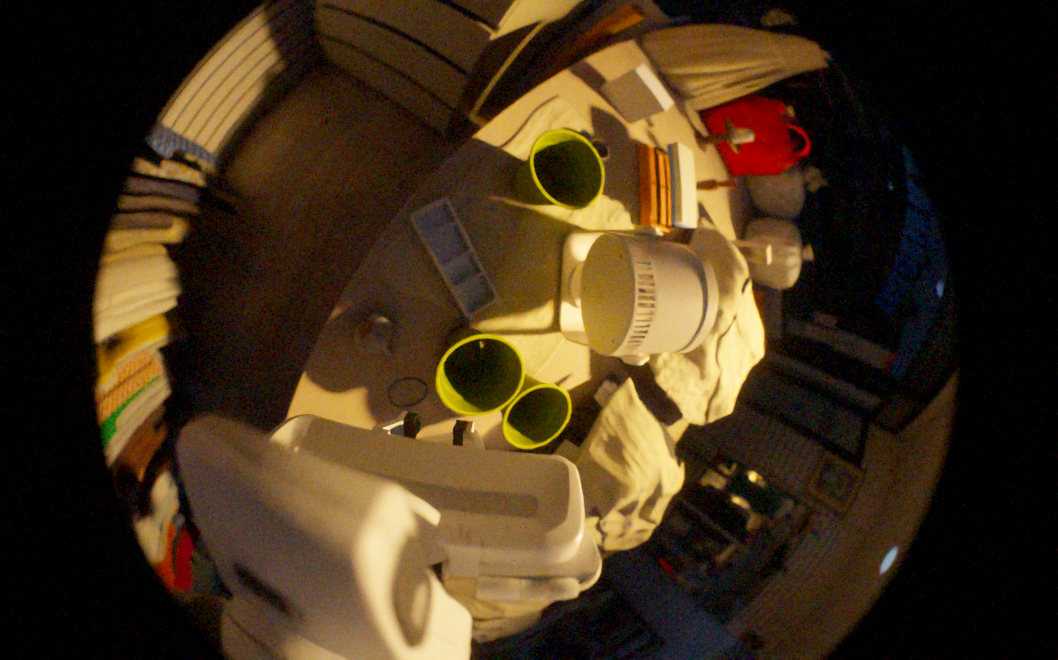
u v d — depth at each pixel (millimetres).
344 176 796
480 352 433
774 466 1717
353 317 333
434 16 249
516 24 297
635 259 274
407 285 355
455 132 929
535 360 491
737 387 636
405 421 183
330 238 863
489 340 407
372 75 542
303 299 881
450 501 111
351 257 934
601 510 439
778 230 655
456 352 416
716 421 2458
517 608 489
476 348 427
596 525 533
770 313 1204
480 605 459
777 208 686
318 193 768
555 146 305
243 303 726
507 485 127
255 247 691
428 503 107
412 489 113
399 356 382
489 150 337
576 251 449
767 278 789
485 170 346
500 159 347
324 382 336
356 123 718
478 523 99
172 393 422
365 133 759
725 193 681
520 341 466
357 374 358
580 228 448
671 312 284
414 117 822
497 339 319
